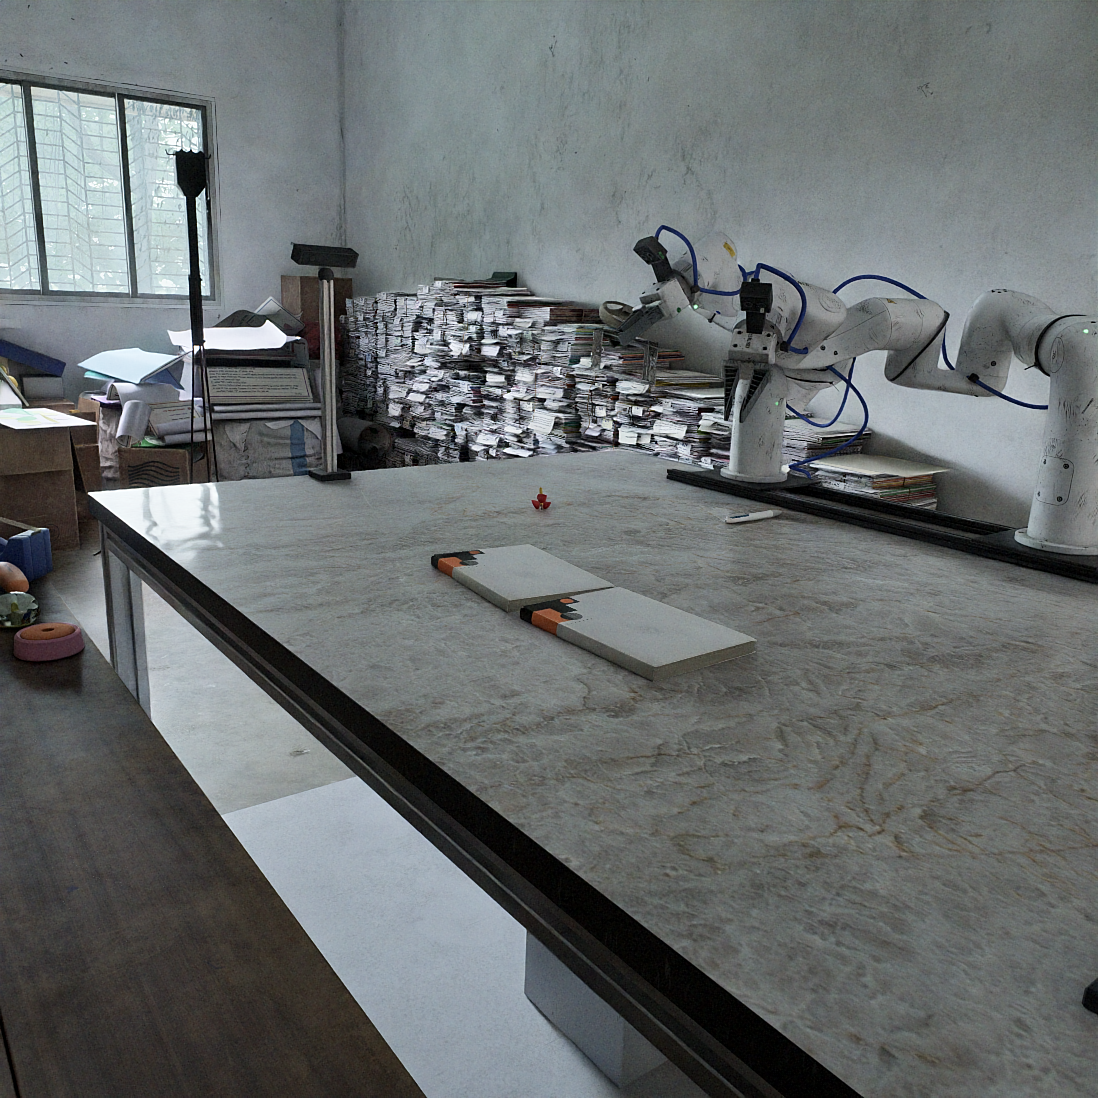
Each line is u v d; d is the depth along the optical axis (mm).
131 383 4887
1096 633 1084
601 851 616
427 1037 1320
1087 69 2641
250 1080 584
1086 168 2674
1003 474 2974
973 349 1583
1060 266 2762
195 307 3999
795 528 1538
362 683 863
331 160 6299
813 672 933
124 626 1609
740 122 3635
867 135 3210
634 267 4206
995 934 549
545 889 621
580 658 944
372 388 5677
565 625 993
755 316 1369
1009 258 2877
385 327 5456
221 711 2847
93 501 1555
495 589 1104
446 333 4859
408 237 5776
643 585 1195
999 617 1127
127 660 1625
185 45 5636
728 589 1193
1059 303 2777
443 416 4948
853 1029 472
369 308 5606
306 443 5293
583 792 688
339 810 1884
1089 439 1304
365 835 1802
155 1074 585
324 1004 648
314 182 6267
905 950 532
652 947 540
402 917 1570
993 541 1390
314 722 933
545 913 656
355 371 5851
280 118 6048
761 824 656
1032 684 926
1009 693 901
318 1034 622
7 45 5133
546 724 795
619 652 927
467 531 1430
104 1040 610
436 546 1338
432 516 1516
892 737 798
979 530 1545
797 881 592
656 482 1880
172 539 1317
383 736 788
